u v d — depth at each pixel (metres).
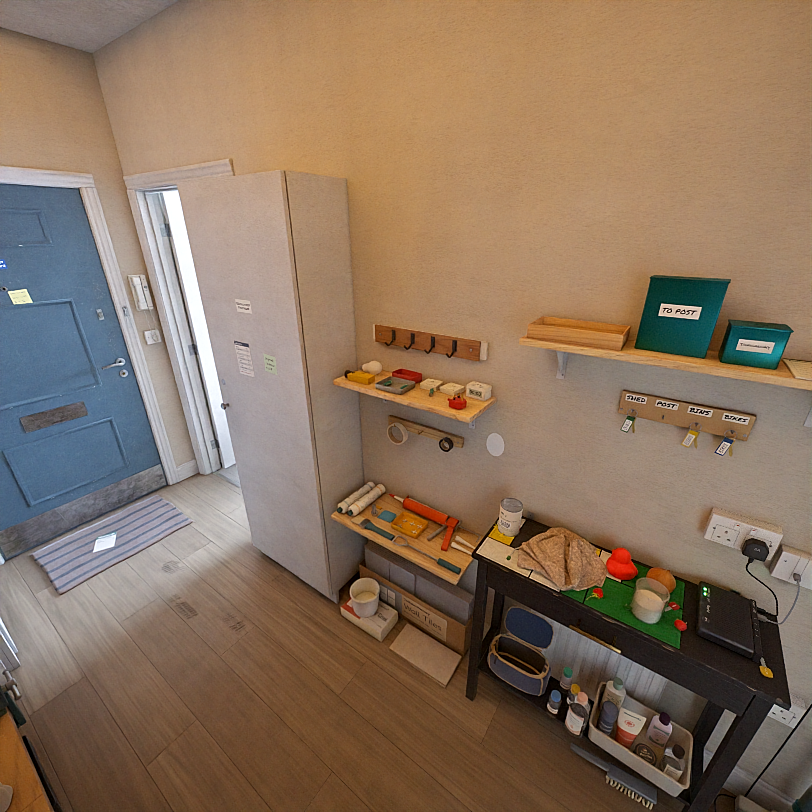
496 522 1.440
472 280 1.295
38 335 2.198
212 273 1.621
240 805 1.331
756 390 0.966
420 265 1.388
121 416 2.632
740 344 0.863
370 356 1.674
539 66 0.999
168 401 2.858
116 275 2.414
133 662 1.773
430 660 1.762
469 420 1.235
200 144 1.848
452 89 1.135
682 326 0.926
